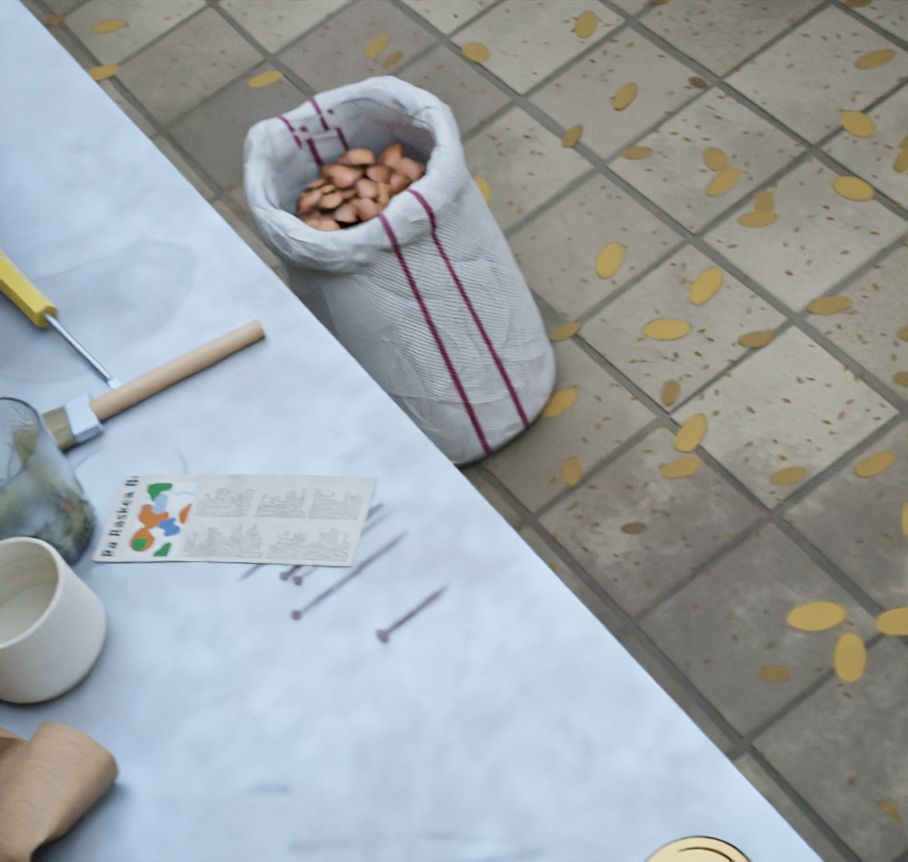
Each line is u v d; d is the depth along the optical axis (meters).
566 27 2.742
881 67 2.508
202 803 1.099
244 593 1.185
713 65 2.606
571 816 1.026
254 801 1.090
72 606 1.149
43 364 1.366
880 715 1.941
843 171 2.414
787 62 2.566
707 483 2.181
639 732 1.045
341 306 2.092
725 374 2.269
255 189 2.119
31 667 1.142
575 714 1.064
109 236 1.432
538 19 2.771
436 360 2.155
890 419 2.165
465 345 2.164
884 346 2.228
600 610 2.117
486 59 2.750
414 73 2.778
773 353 2.269
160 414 1.302
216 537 1.219
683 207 2.458
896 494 2.098
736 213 2.425
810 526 2.104
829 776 1.916
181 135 2.846
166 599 1.200
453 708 1.089
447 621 1.128
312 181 2.216
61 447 1.299
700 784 1.016
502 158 2.614
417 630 1.130
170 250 1.402
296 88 2.837
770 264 2.356
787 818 1.905
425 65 2.782
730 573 2.097
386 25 2.867
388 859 1.042
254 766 1.105
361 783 1.077
